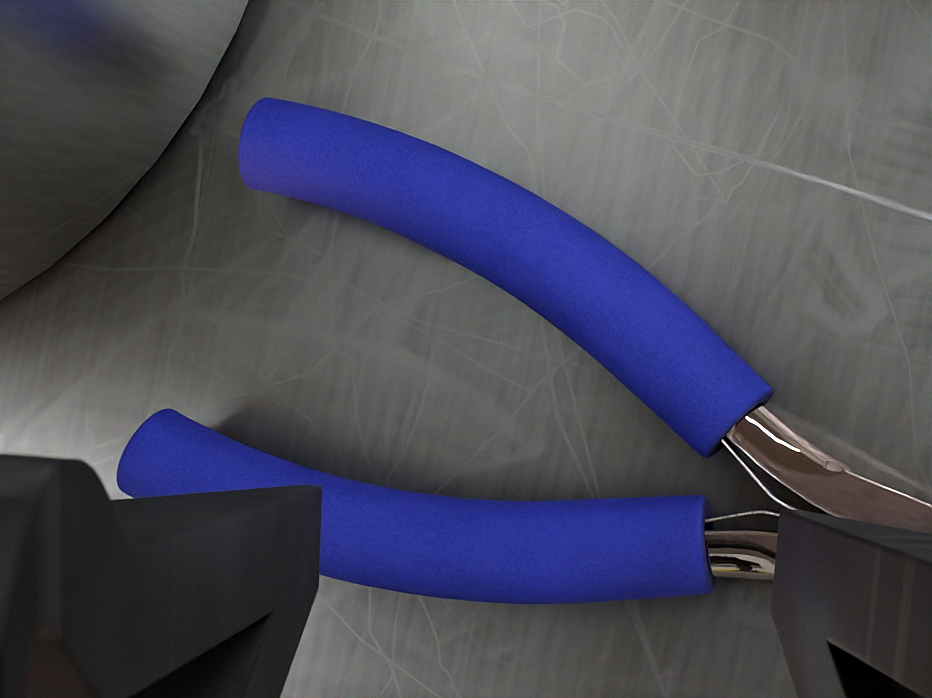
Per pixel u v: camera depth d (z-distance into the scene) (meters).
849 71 0.211
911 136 0.208
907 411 0.205
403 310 0.226
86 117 0.211
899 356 0.206
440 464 0.223
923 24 0.208
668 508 0.203
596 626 0.215
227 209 0.236
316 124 0.218
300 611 0.156
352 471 0.227
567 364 0.219
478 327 0.223
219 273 0.235
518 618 0.218
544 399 0.219
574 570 0.204
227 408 0.233
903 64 0.209
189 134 0.239
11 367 0.245
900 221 0.207
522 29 0.224
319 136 0.217
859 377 0.207
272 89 0.235
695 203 0.215
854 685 0.140
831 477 0.199
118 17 0.203
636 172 0.218
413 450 0.224
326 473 0.219
